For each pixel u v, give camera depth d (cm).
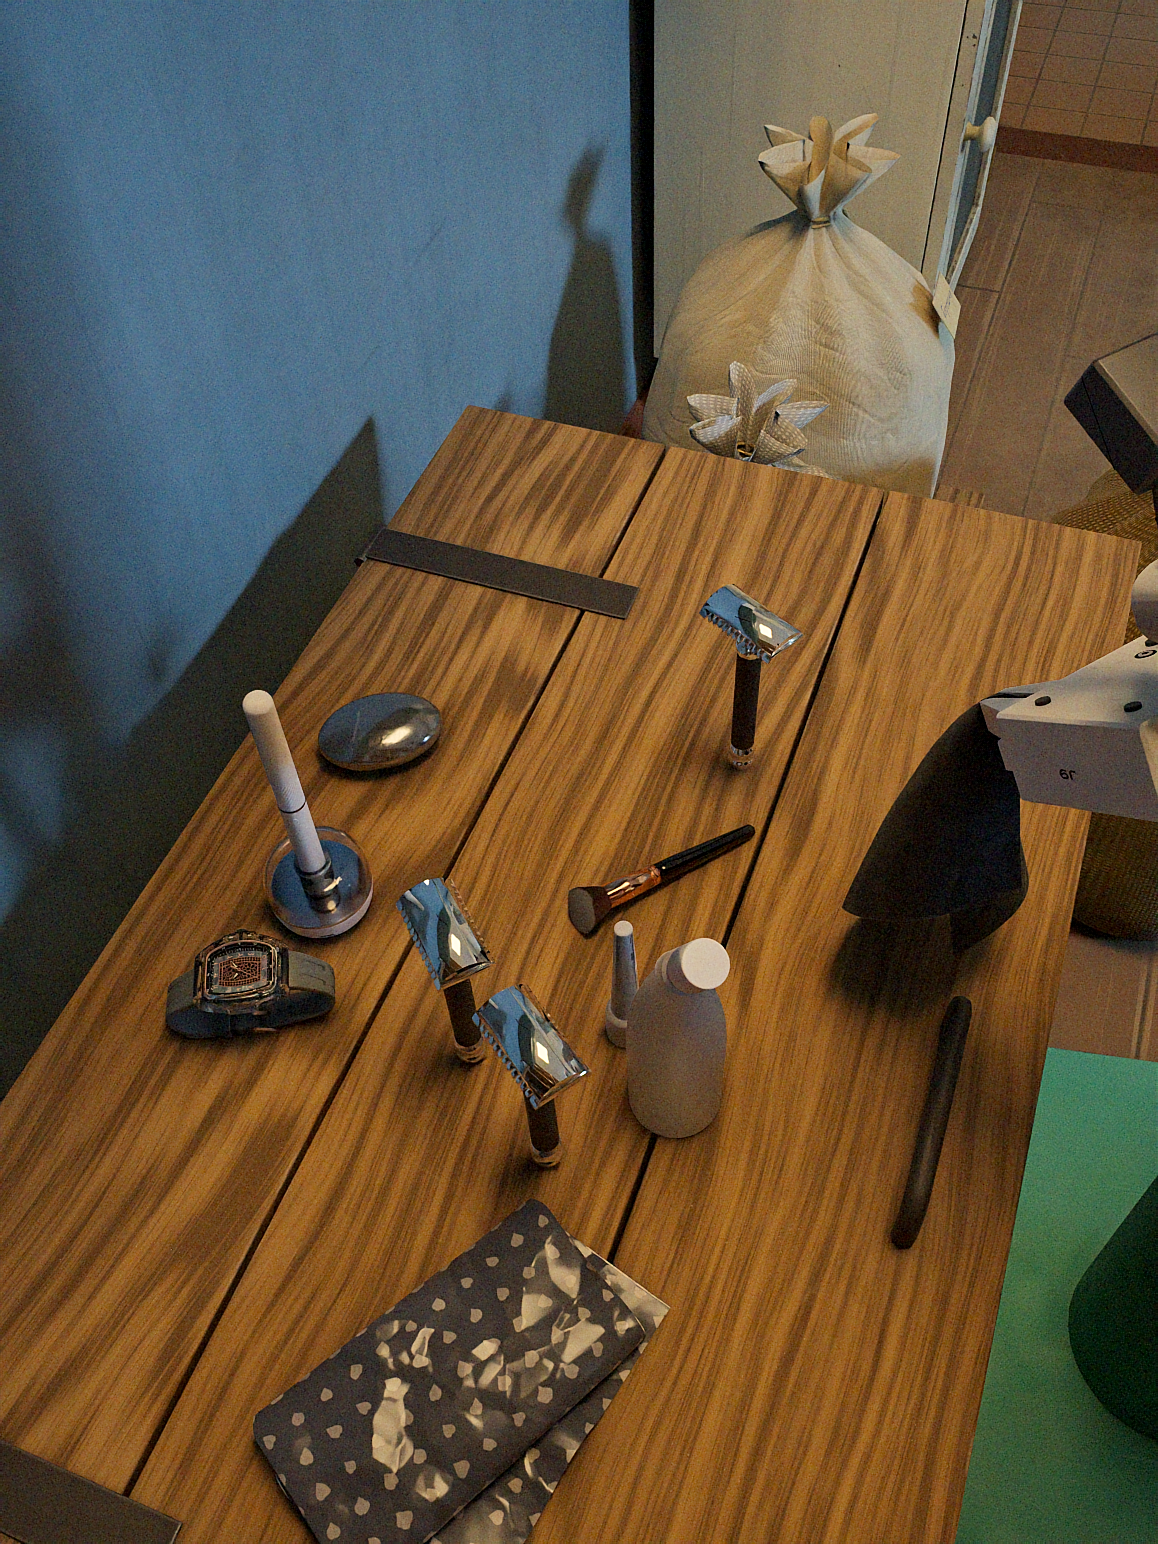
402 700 87.2
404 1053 75.0
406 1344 62.8
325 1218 69.5
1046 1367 112.8
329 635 94.8
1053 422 188.9
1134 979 135.9
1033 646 91.2
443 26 109.1
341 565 116.5
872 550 97.5
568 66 135.1
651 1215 68.9
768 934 78.6
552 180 138.8
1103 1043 131.8
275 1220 69.6
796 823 83.3
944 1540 59.5
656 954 78.1
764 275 136.5
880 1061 73.4
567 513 101.4
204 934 80.3
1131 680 51.4
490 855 82.8
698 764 86.4
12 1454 63.1
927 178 148.3
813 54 142.7
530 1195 69.8
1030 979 76.0
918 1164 65.7
